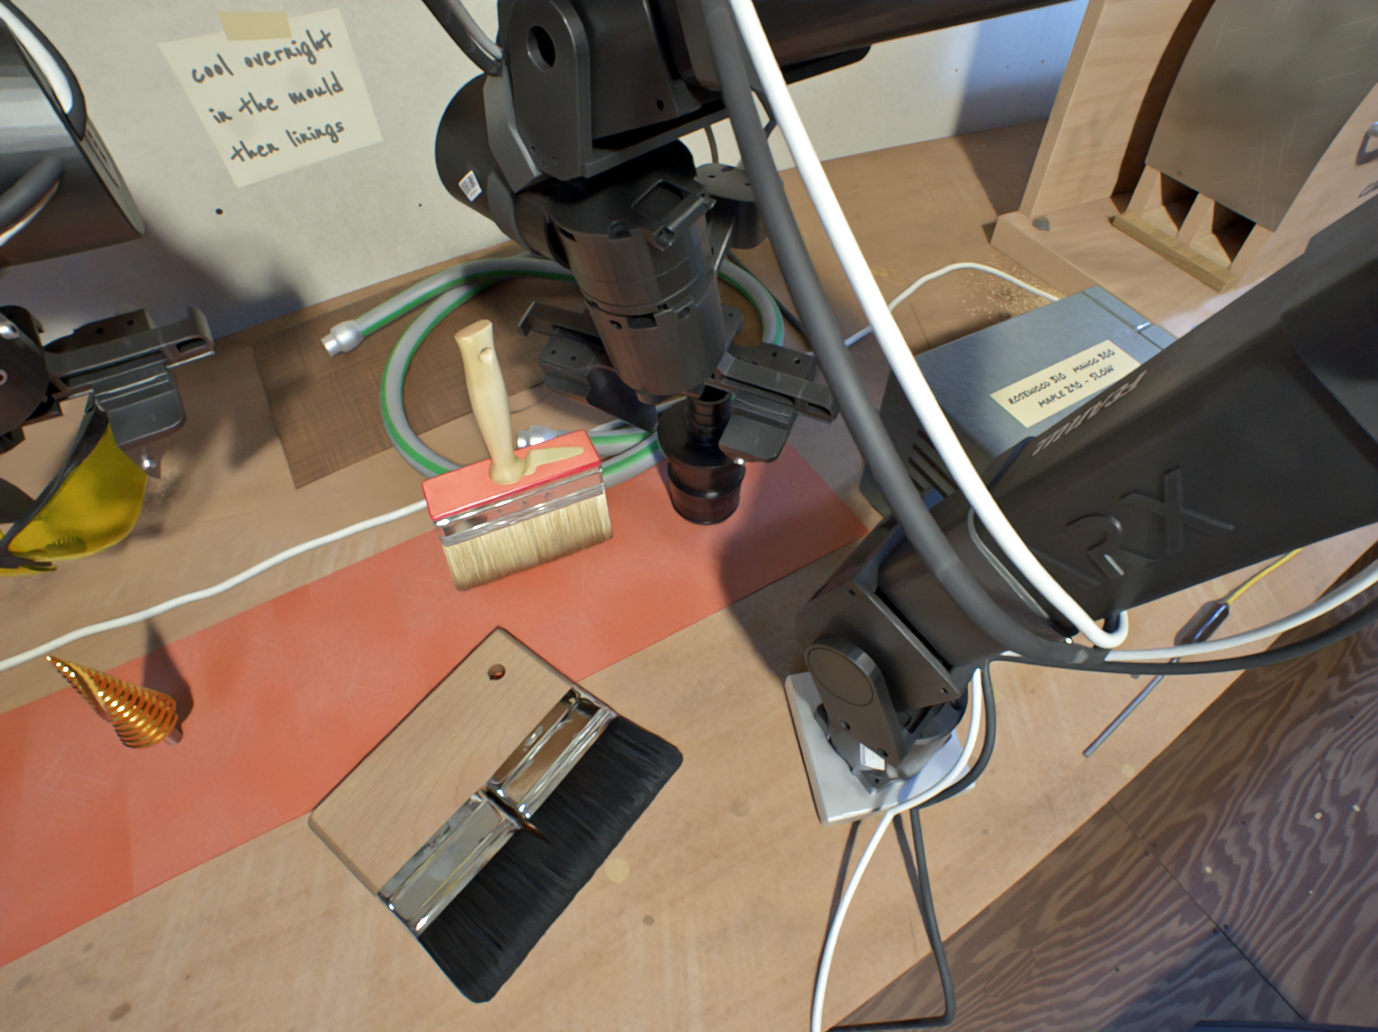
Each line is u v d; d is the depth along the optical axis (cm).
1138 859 114.9
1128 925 108.0
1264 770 125.2
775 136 79.9
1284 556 48.0
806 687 39.3
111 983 29.3
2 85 16.3
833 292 65.9
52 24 42.0
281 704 38.3
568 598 43.9
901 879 34.1
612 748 37.0
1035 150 91.7
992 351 42.8
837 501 49.5
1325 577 46.9
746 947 31.9
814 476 50.9
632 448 48.0
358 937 31.1
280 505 47.8
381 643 41.2
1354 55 49.7
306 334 59.7
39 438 51.2
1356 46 49.5
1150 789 123.0
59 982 29.3
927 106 88.3
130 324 27.1
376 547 45.9
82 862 32.2
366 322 57.2
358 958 30.6
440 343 59.0
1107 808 120.9
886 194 79.5
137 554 44.5
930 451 41.4
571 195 24.8
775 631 43.1
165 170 49.8
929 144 90.1
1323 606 19.6
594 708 38.3
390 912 31.1
